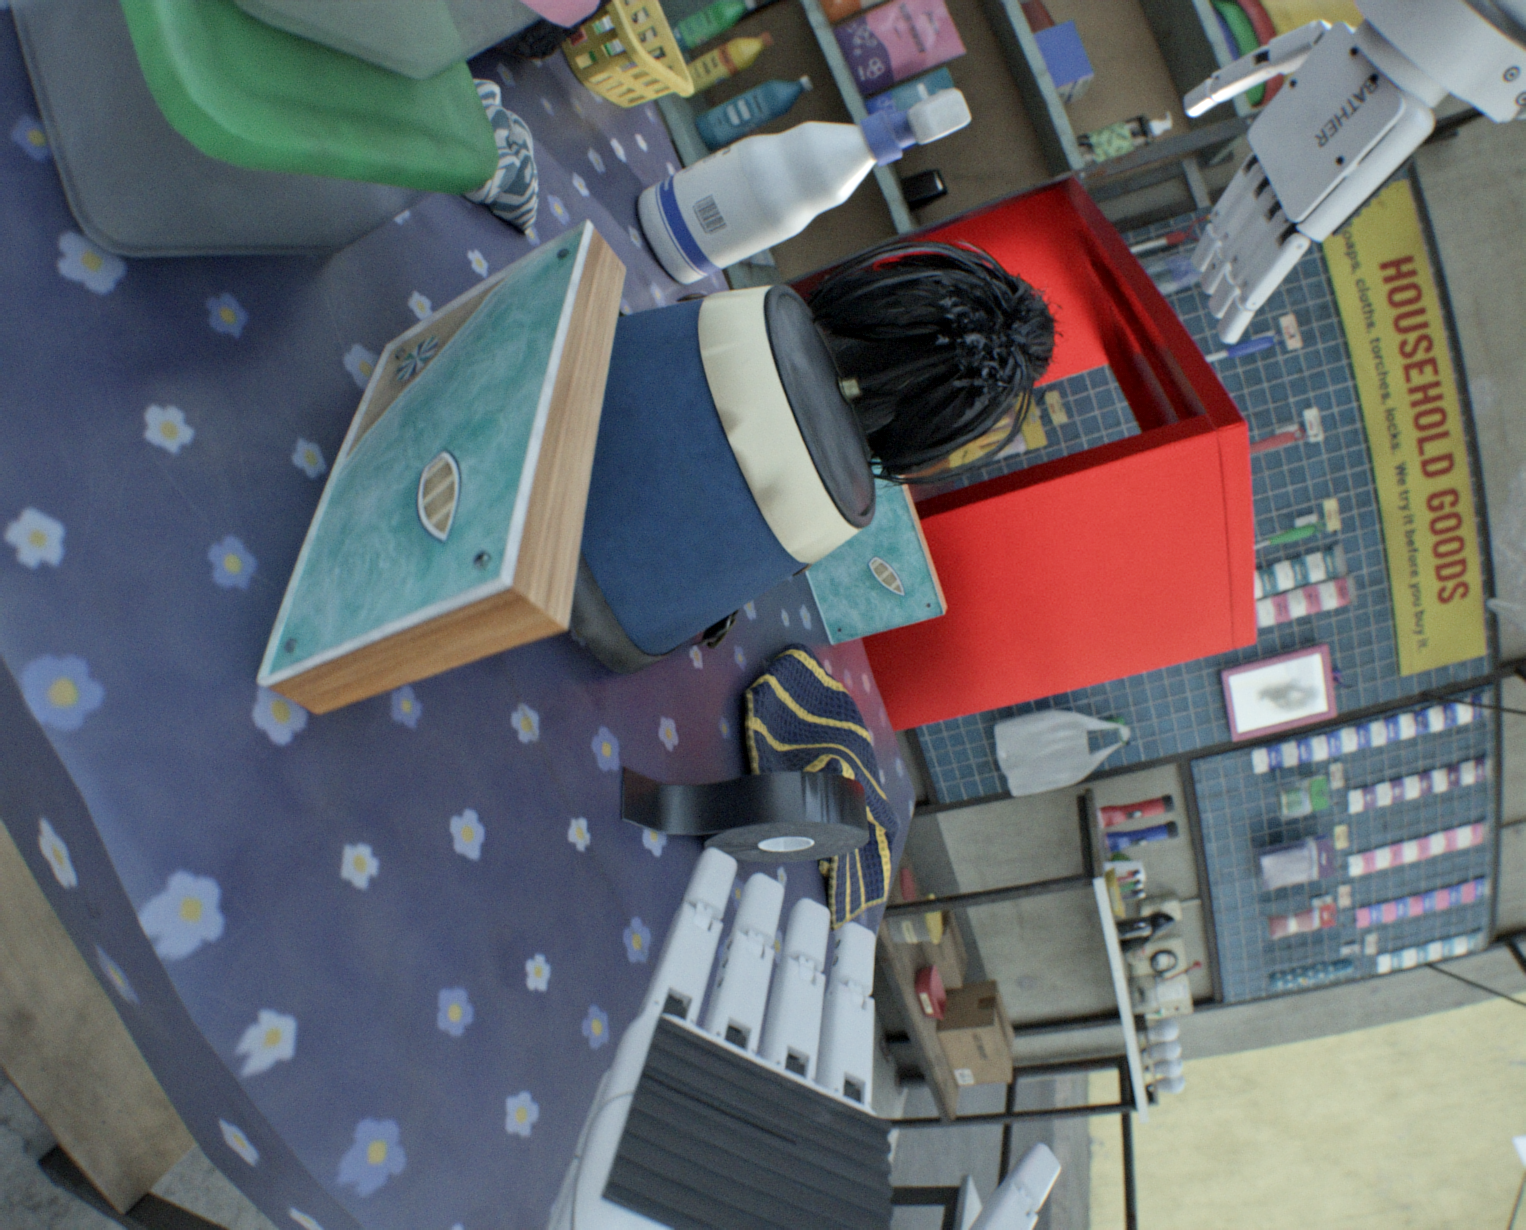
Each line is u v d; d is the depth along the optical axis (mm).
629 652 342
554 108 462
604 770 351
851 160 497
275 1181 191
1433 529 1531
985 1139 3551
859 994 259
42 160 164
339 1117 191
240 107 149
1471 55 219
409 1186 202
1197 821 1995
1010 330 369
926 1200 1353
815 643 645
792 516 317
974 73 1558
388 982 221
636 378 298
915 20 1380
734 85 1728
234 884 186
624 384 297
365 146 187
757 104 1532
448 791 265
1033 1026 2418
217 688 196
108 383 180
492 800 284
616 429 291
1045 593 977
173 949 166
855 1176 177
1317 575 1667
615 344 311
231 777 193
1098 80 1479
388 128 197
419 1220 200
